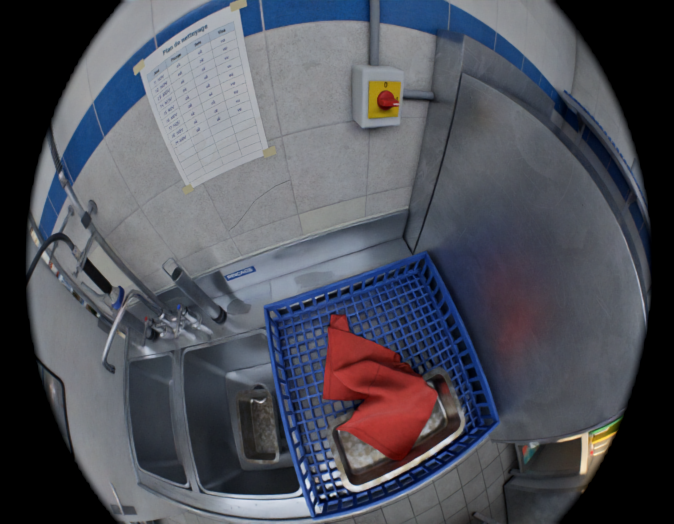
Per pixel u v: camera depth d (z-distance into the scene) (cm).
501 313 32.5
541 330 21.5
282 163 40.6
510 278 29.0
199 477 31.3
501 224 29.0
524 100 28.6
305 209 52.2
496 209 29.4
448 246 48.0
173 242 42.4
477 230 36.2
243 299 62.7
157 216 35.0
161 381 64.8
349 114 36.7
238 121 30.1
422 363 49.1
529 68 25.2
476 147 29.6
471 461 84.5
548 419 15.8
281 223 52.8
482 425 37.5
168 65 15.2
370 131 41.0
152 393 55.0
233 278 59.4
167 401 63.2
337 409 45.5
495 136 24.0
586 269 11.4
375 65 27.9
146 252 39.6
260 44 21.1
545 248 19.7
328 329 53.6
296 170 43.0
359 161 46.3
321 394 46.8
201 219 42.0
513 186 23.9
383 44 26.0
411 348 52.6
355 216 59.9
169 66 15.5
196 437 40.8
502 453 79.3
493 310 34.9
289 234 56.7
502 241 29.7
